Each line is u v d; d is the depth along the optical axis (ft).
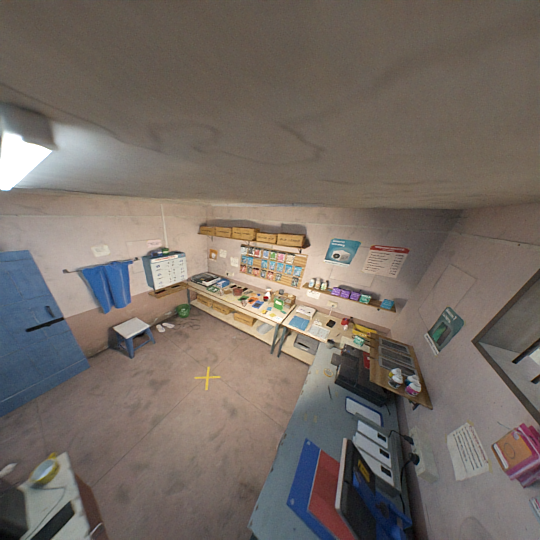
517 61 0.335
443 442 2.479
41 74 0.415
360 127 0.603
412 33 0.292
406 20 0.273
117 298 7.027
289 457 3.038
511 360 2.216
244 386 6.283
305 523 2.366
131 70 0.392
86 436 4.748
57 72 0.406
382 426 3.512
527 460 1.476
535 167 0.956
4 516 2.054
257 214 7.974
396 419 3.676
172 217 8.335
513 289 2.331
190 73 0.394
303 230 6.969
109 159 1.117
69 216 5.446
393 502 2.598
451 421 2.482
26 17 0.290
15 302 4.648
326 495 2.489
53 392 5.837
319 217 6.461
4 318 4.570
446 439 2.446
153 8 0.270
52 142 0.626
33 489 2.654
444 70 0.361
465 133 0.616
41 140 0.607
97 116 0.596
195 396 5.880
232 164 1.125
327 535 2.268
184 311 9.862
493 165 0.950
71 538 2.274
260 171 1.282
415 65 0.352
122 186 2.455
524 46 0.306
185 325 9.508
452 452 2.286
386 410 3.841
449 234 4.661
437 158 0.875
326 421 3.592
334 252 6.548
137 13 0.278
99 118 0.609
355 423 3.576
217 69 0.381
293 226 7.158
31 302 4.869
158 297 8.119
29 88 0.466
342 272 6.615
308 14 0.270
